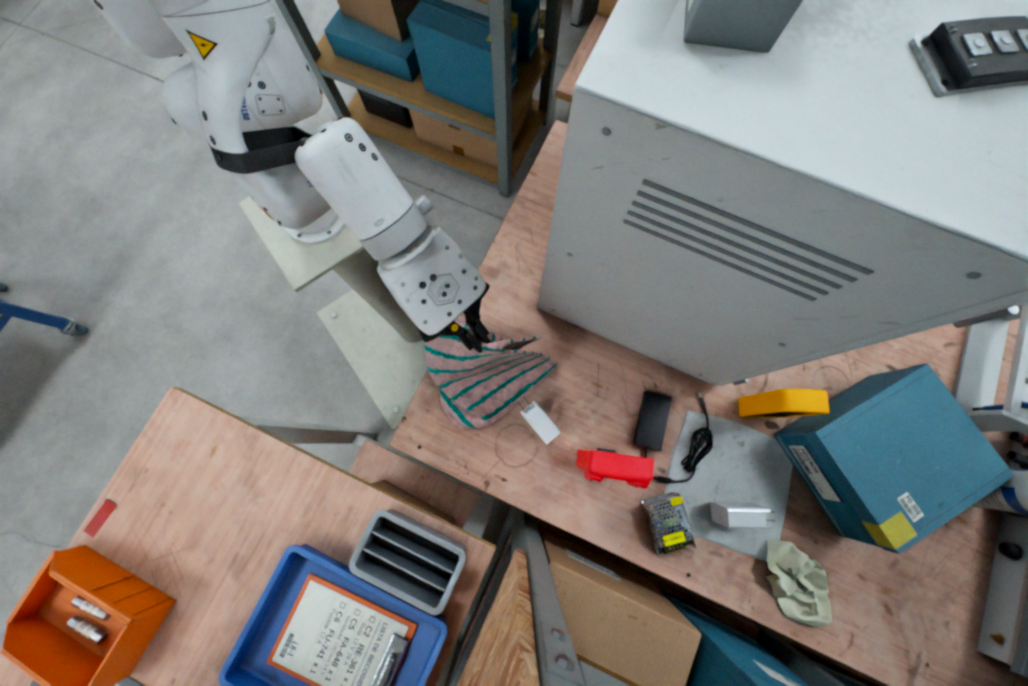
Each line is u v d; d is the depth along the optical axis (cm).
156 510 60.7
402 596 53.7
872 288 34.2
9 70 187.8
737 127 27.8
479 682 39.6
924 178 27.0
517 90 141.7
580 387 74.8
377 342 157.6
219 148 40.3
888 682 64.4
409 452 72.3
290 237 78.2
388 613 57.0
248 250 167.4
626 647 60.2
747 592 67.2
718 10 26.9
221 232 169.3
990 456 61.4
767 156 27.4
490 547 59.7
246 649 56.0
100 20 193.9
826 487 65.9
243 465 62.2
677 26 29.8
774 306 42.9
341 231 78.4
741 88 28.5
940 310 33.1
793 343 48.1
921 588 67.3
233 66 36.5
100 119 181.5
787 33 29.6
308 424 105.6
